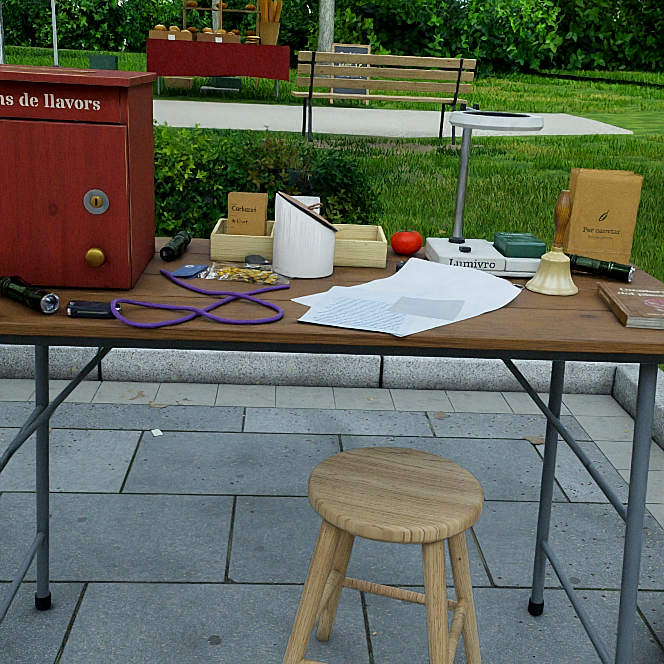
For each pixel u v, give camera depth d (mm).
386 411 2919
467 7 28418
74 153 1220
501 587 1985
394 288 1369
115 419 2753
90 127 1211
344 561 1659
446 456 2613
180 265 1453
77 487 2327
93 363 1432
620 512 1382
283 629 1801
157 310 1203
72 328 1128
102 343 1189
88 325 1129
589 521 2286
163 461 2494
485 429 2817
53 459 2475
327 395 3024
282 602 1887
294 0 27481
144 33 49044
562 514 2314
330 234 1407
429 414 2912
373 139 9214
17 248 1257
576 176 1573
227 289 1324
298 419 2820
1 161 1219
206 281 1363
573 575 2043
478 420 2885
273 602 1885
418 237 1592
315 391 3054
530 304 1326
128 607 1846
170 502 2274
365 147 8708
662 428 2742
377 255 1498
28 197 1236
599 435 2812
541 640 1810
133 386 3018
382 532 1332
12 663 1670
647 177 6818
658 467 2610
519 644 1794
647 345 1174
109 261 1269
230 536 2133
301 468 2492
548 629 1846
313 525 2197
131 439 2622
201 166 3693
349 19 25762
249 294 1295
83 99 1215
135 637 1756
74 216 1247
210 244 1489
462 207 1543
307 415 2855
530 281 1420
